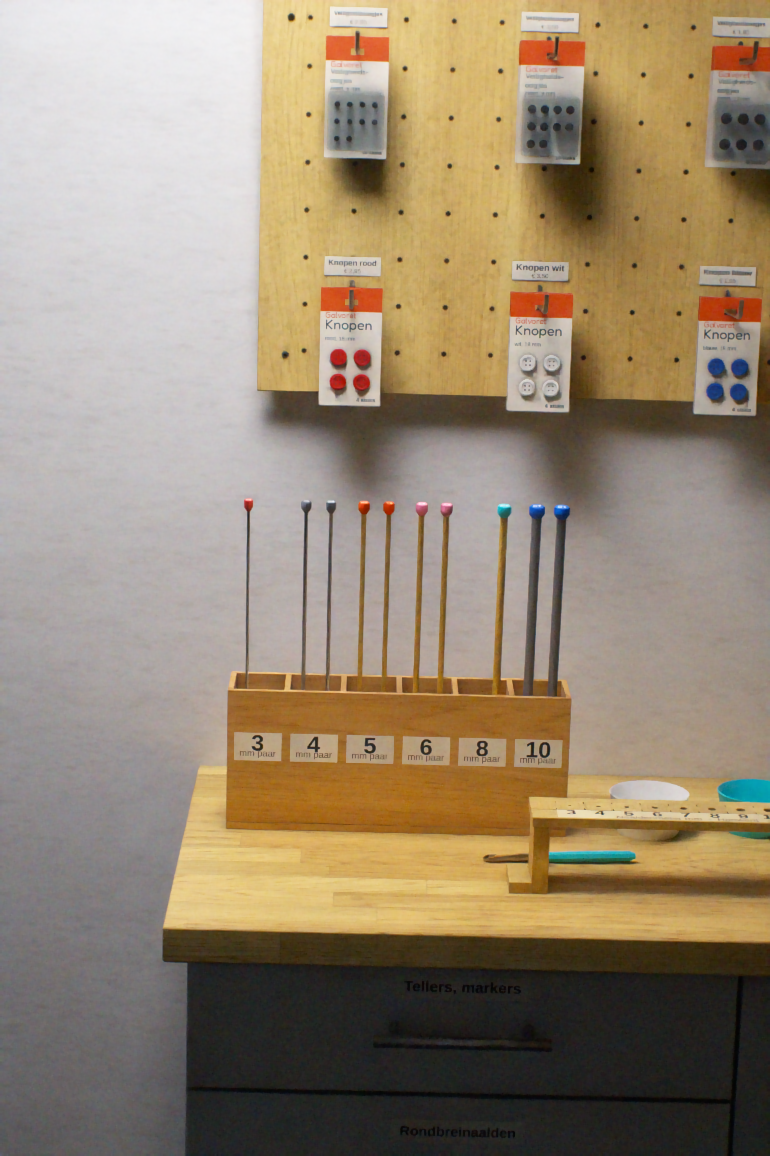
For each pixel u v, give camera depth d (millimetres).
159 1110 3107
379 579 2967
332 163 2835
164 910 3053
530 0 2798
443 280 2863
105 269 2891
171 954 2512
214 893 2599
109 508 2949
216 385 2919
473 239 2853
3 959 3066
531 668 2757
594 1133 2585
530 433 2931
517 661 2988
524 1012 2557
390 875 2664
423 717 2766
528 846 2763
